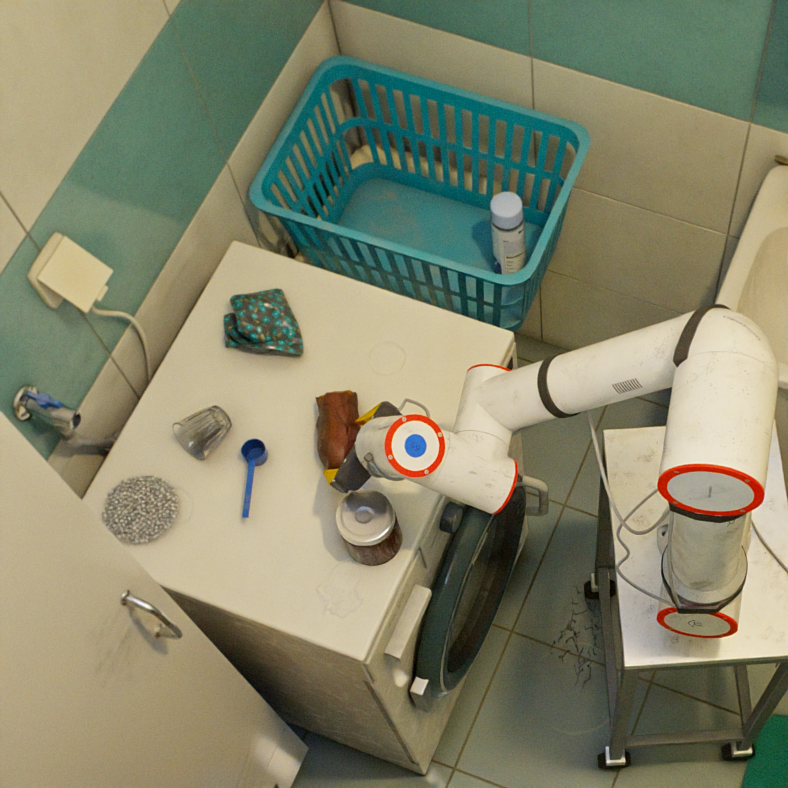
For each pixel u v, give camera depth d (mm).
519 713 2542
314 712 2266
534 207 2239
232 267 1947
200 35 1760
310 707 2231
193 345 1893
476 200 2274
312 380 1870
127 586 1447
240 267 1947
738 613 1642
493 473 1526
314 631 1719
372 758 2506
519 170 2174
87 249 1674
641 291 2538
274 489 1801
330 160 2194
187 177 1857
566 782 2489
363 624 1723
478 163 2194
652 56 1936
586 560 2671
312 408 1852
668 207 2259
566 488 2736
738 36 1835
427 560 1859
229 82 1880
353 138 2389
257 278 1939
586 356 1432
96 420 1844
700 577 1533
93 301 1615
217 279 1938
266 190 2022
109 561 1385
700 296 2476
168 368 1878
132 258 1788
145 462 1817
